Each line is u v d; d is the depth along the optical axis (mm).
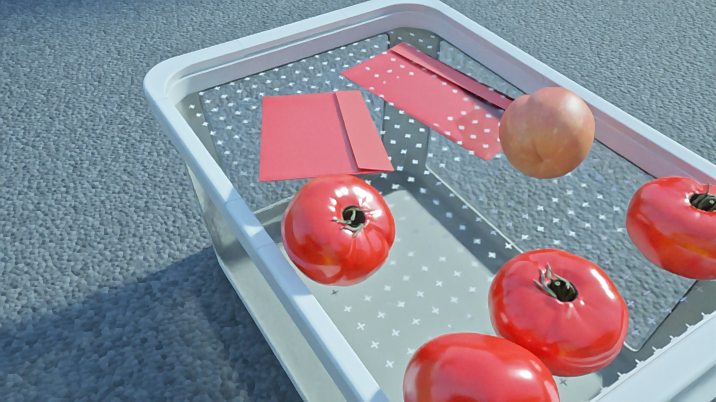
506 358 336
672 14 1307
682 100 1071
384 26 767
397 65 714
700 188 475
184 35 1240
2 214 860
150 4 1340
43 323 726
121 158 952
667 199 462
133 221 851
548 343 381
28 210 866
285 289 428
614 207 538
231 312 738
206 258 801
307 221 429
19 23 1270
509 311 395
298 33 706
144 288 764
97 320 729
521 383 324
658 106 1058
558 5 1341
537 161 529
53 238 827
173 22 1280
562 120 507
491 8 1332
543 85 644
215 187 506
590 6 1337
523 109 529
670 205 457
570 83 623
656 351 432
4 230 838
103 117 1031
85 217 856
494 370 327
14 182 910
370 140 537
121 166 938
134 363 687
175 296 755
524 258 419
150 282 771
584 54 1188
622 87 1102
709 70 1143
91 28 1258
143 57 1176
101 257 802
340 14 735
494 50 691
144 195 890
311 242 426
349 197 452
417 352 365
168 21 1283
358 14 739
